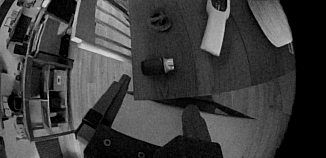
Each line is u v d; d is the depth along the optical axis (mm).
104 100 76
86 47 269
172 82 240
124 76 117
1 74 739
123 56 396
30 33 1129
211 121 221
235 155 138
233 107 596
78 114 1498
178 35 244
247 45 142
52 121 1300
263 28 86
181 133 259
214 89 188
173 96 234
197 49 218
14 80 1007
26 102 874
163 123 291
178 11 248
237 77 159
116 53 364
